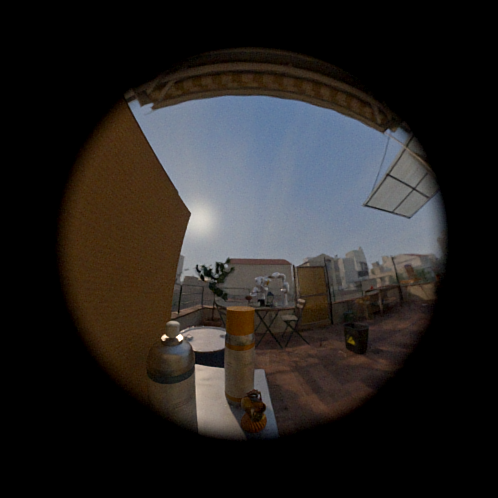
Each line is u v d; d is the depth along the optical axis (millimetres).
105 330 67
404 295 2267
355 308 2343
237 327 188
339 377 647
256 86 494
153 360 78
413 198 1050
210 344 530
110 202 85
